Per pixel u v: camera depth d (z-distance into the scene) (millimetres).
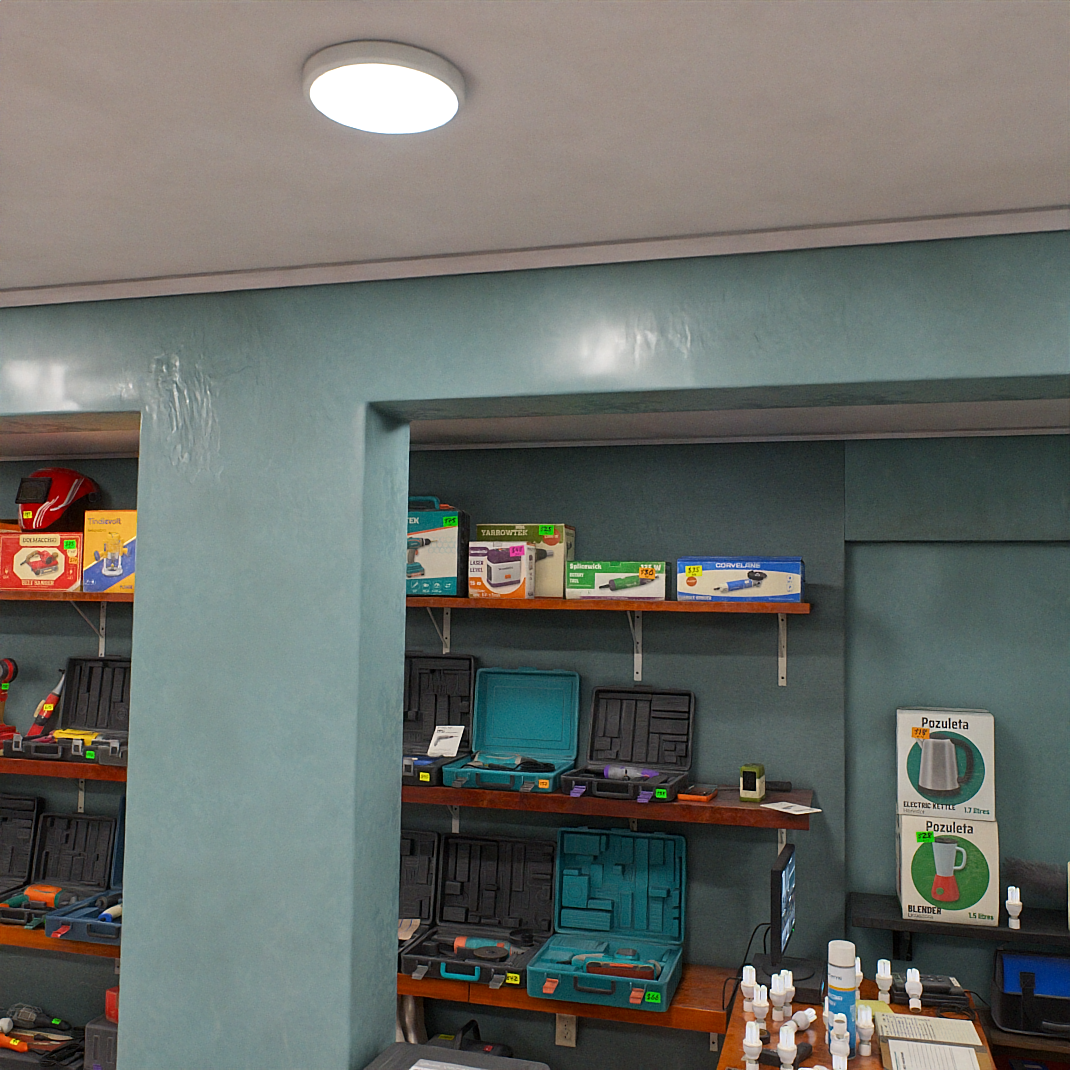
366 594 2359
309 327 2406
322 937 2308
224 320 2475
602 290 2222
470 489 3922
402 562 2553
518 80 1518
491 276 2292
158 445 2496
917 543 3544
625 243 2177
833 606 3548
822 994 3034
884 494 3524
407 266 2325
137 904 2438
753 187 1893
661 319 2185
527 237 2172
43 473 4046
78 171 1869
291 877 2337
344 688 2330
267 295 2443
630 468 3763
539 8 1333
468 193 1942
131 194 1973
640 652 3712
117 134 1717
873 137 1684
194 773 2416
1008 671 3445
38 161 1829
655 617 3708
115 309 2552
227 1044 2357
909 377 2045
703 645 3657
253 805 2372
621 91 1546
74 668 4324
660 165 1804
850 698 3573
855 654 3577
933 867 3219
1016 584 3454
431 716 3880
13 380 2618
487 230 2134
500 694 3820
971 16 1335
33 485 4027
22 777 4383
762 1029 2754
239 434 2436
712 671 3644
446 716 3864
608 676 3741
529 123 1654
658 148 1737
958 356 2023
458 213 2043
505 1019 3770
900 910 3290
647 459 3748
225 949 2371
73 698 4288
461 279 2311
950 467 3473
